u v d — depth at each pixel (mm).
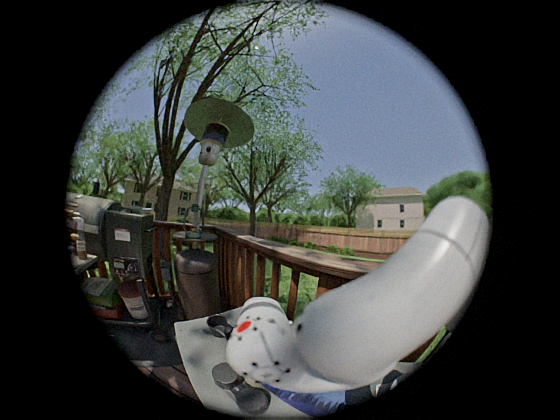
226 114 840
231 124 996
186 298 581
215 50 1454
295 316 1493
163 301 617
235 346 55
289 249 560
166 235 890
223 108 746
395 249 4231
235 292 903
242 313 119
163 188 2705
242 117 879
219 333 231
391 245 4443
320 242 7660
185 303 574
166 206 2836
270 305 135
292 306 453
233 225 7518
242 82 3121
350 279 304
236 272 951
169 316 539
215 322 285
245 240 727
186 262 646
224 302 1032
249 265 744
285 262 509
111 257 209
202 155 819
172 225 935
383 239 4842
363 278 67
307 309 69
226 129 916
